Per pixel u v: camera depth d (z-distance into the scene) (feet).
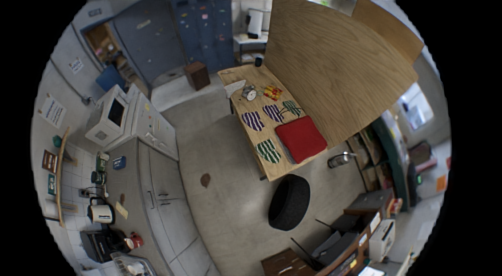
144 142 2.846
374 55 0.654
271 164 2.463
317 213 4.157
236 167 5.055
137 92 3.542
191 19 3.497
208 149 5.363
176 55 5.876
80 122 1.252
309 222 4.024
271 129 2.785
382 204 2.053
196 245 2.972
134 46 3.624
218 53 6.172
